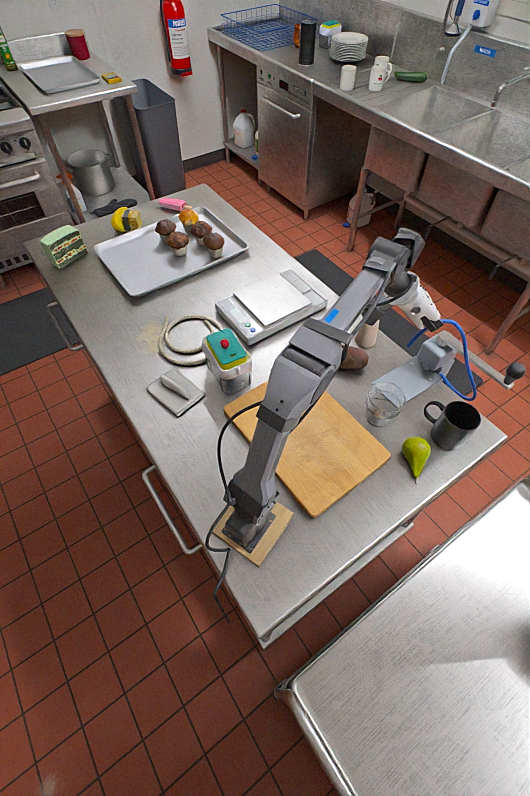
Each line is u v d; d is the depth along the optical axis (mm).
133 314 1269
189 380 1118
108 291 1330
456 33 2009
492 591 898
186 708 1432
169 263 1416
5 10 2402
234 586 815
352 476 931
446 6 2307
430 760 738
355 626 853
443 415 944
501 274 2748
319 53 2770
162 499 1870
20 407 2163
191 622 1583
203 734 1393
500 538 964
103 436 2062
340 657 825
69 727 1404
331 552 854
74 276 1373
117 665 1504
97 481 1920
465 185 2038
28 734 1394
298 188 3014
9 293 2685
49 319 2535
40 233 2527
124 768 1345
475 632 852
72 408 2160
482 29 2218
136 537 1770
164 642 1545
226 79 3334
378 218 3225
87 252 1447
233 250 1461
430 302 851
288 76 2560
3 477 1931
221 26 3030
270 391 640
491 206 1997
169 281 1323
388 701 785
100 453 2006
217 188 3480
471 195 2036
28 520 1813
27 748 1374
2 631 1567
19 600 1628
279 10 3106
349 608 1614
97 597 1634
